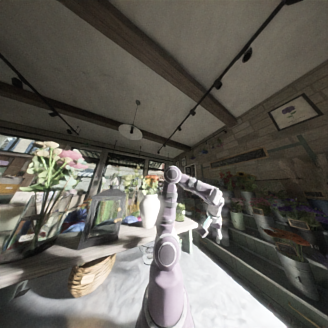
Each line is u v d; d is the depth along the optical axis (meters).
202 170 2.598
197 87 1.214
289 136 1.203
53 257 0.236
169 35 0.883
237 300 0.255
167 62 0.967
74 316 0.215
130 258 0.403
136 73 1.197
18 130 2.173
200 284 0.298
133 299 0.253
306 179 0.980
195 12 0.758
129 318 0.215
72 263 0.234
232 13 0.758
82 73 1.197
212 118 1.969
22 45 0.946
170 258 0.158
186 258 0.411
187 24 0.818
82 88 1.387
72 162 0.329
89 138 2.889
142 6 0.735
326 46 0.916
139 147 3.516
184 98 1.535
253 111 1.652
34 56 1.031
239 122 1.863
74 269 0.264
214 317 0.220
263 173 1.392
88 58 1.052
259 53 0.987
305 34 0.849
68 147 2.691
